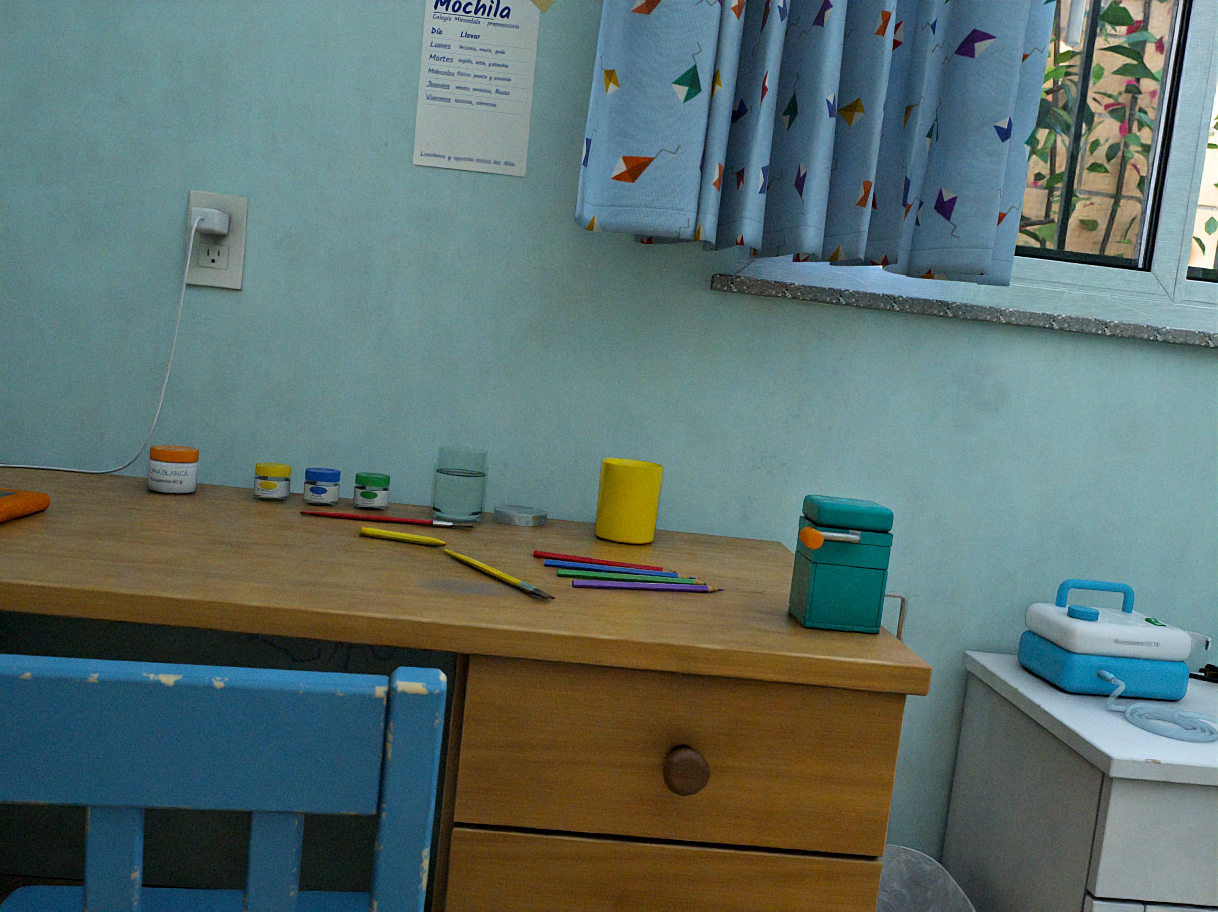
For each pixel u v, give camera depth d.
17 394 1.276
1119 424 1.357
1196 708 1.197
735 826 0.810
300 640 1.325
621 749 0.799
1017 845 1.182
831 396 1.332
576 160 1.286
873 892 0.822
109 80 1.246
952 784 1.392
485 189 1.283
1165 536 1.375
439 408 1.306
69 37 1.239
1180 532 1.376
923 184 1.248
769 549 1.250
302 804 0.509
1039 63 1.201
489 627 0.771
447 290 1.292
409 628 0.767
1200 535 1.378
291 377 1.292
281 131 1.263
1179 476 1.369
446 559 0.985
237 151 1.262
